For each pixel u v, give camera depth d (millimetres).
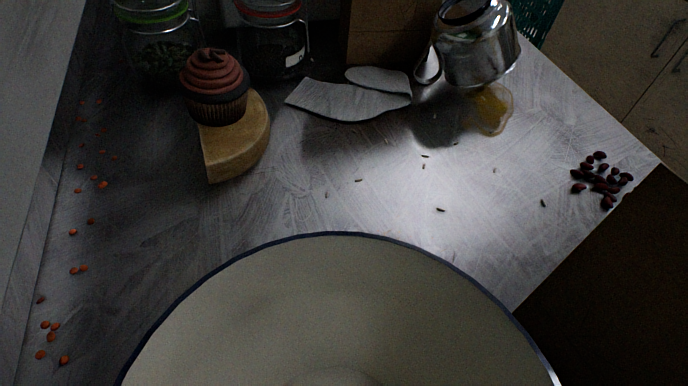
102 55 478
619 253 195
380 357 253
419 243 333
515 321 190
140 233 319
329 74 488
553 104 482
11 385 238
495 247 336
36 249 291
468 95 481
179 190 351
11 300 252
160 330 178
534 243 342
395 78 475
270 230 330
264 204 348
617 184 398
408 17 472
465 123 444
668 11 1420
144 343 171
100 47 489
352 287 244
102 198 339
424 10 469
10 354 242
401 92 453
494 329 201
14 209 202
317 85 466
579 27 1781
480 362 214
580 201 379
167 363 187
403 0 455
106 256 303
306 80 471
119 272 296
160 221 328
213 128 367
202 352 210
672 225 169
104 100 423
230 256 312
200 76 334
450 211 359
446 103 466
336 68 498
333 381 254
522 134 439
